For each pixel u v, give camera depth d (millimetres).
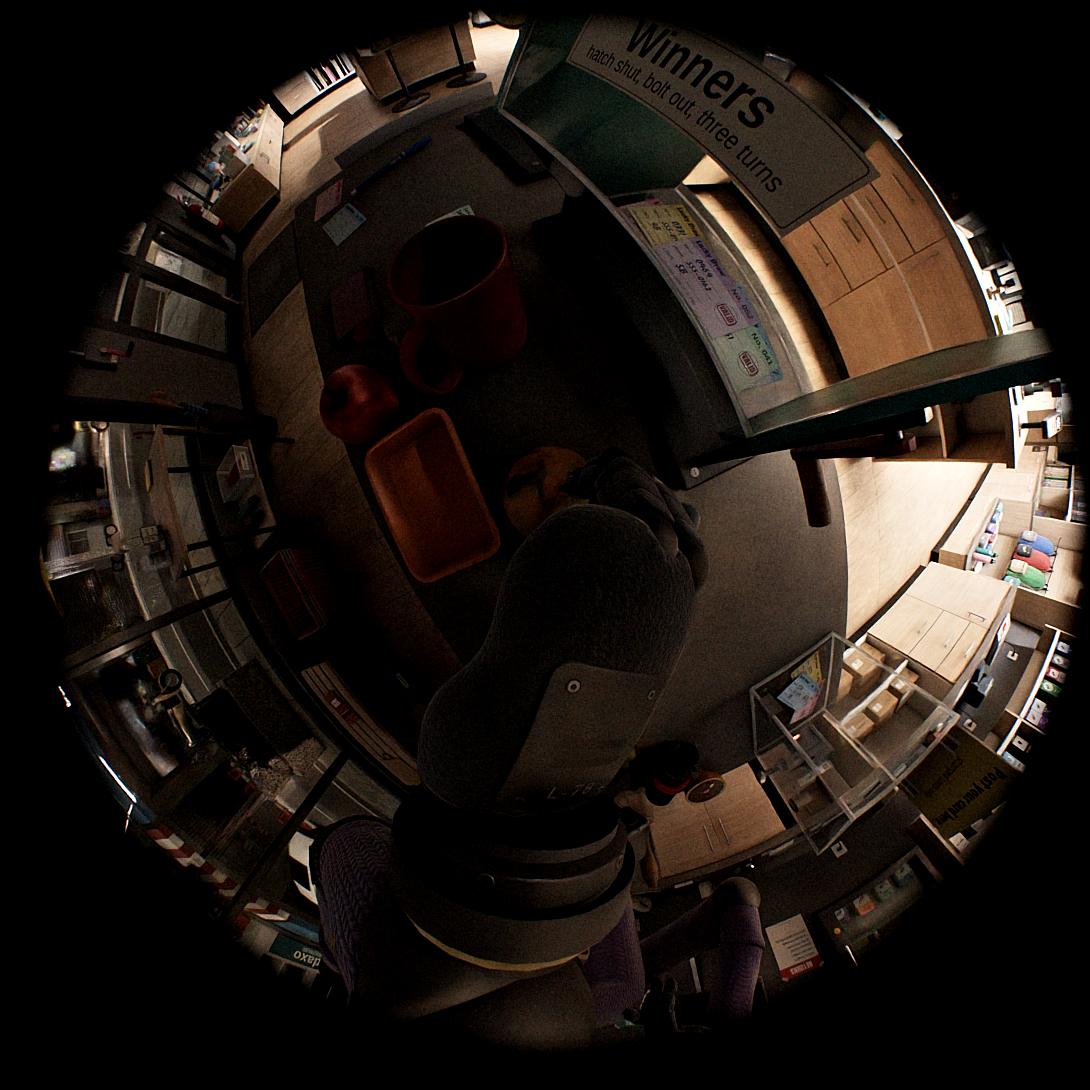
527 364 199
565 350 196
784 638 248
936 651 609
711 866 564
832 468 205
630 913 182
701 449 200
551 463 161
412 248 99
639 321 179
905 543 1099
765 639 247
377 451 191
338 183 124
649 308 176
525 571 51
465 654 256
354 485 1120
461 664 1305
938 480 970
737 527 222
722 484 215
